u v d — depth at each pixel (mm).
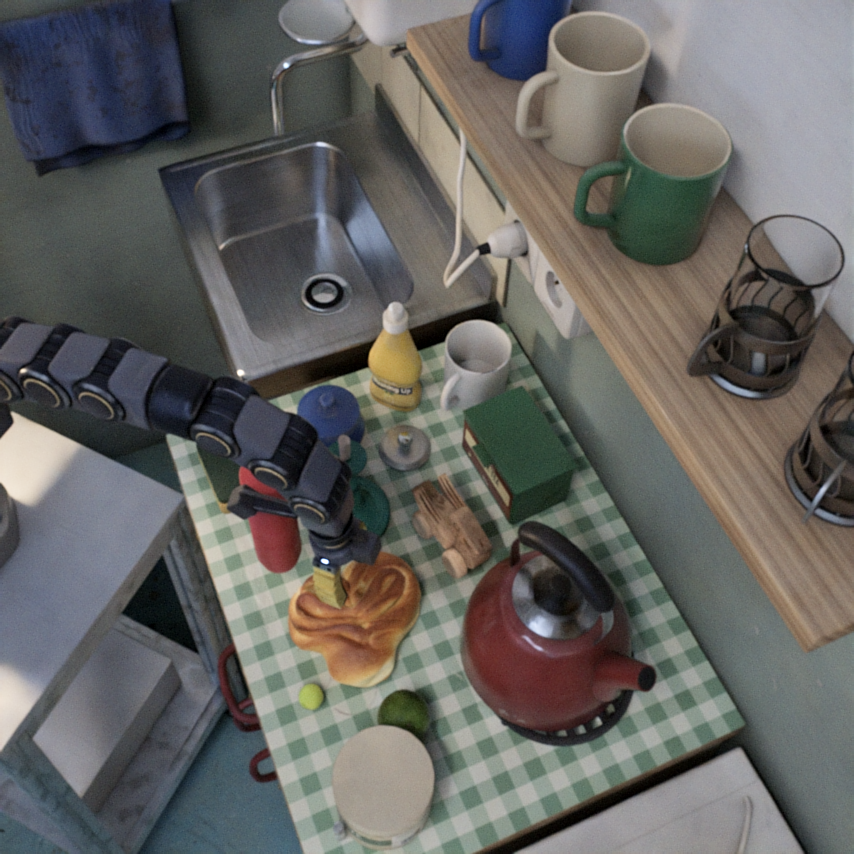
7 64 1438
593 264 810
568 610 1028
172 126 1666
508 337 1317
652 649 1166
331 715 1117
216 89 1713
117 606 1344
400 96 1561
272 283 1633
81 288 1915
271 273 1645
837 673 929
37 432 1456
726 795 1096
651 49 906
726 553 1055
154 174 1791
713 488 695
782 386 737
